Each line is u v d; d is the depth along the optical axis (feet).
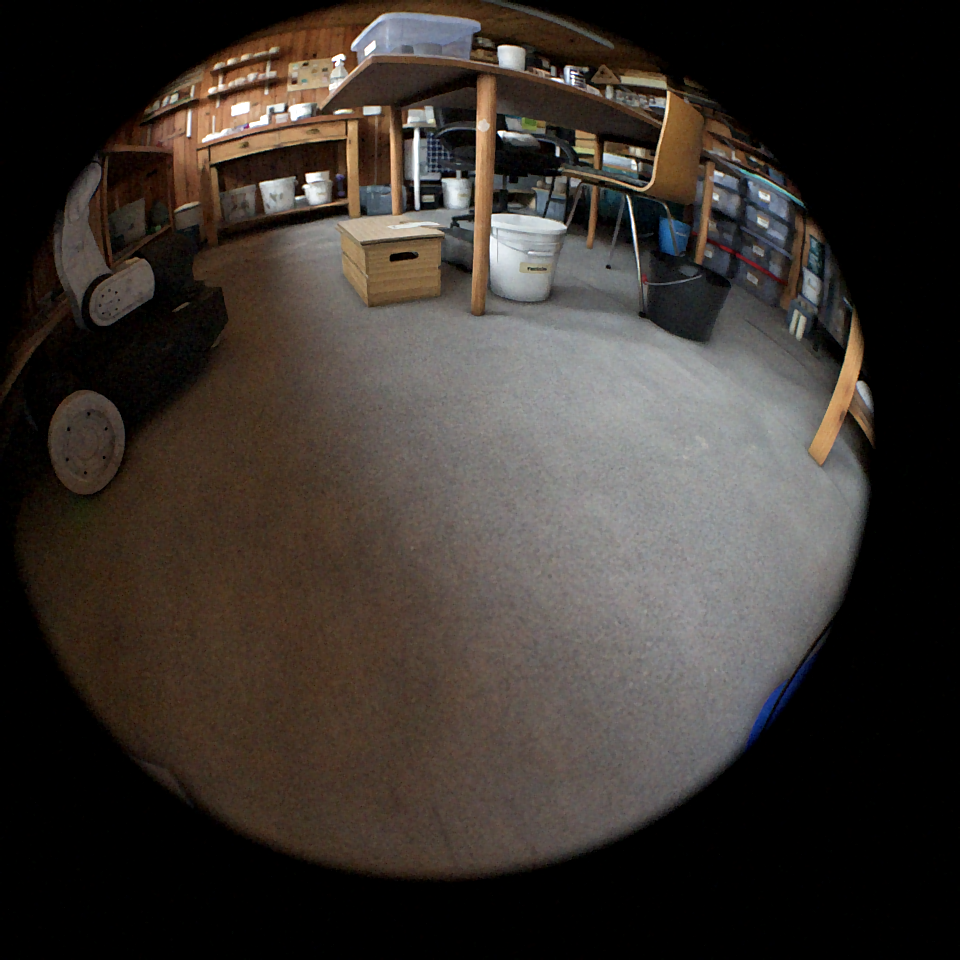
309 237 6.798
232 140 5.833
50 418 1.467
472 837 0.739
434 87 2.738
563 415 2.464
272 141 6.297
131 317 2.684
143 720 0.897
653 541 1.706
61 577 1.307
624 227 9.714
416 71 2.062
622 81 6.238
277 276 4.818
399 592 1.551
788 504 1.789
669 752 0.888
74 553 1.463
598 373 2.882
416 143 7.708
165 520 1.753
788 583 1.354
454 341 3.205
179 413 2.475
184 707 1.028
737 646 1.183
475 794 0.897
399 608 1.494
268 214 7.766
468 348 3.115
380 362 2.938
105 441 1.876
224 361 3.027
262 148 6.324
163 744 0.842
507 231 3.486
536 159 5.437
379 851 0.671
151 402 2.351
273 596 1.499
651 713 1.058
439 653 1.347
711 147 5.669
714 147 5.568
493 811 0.833
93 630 1.151
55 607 1.136
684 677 1.146
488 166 2.679
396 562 1.663
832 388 3.178
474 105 3.839
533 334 3.351
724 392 2.784
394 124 3.983
